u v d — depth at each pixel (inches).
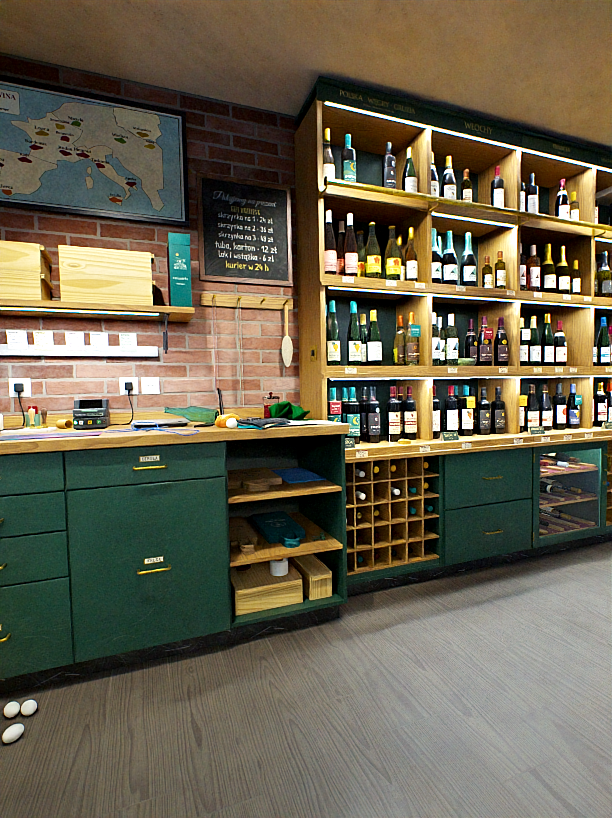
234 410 89.81
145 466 61.98
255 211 89.86
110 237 80.70
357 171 97.77
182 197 84.45
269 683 60.32
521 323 102.95
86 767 47.25
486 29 70.98
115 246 81.04
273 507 93.97
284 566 75.49
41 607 58.02
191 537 64.72
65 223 77.96
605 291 111.96
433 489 91.86
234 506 90.89
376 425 89.97
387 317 102.11
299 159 90.05
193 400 87.28
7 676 56.94
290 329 93.88
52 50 73.39
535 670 61.85
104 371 81.22
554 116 94.31
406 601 82.81
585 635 70.24
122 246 81.47
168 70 78.55
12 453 55.29
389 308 102.20
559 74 81.59
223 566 66.63
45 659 58.45
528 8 67.17
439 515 90.33
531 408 105.53
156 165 82.51
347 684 59.77
